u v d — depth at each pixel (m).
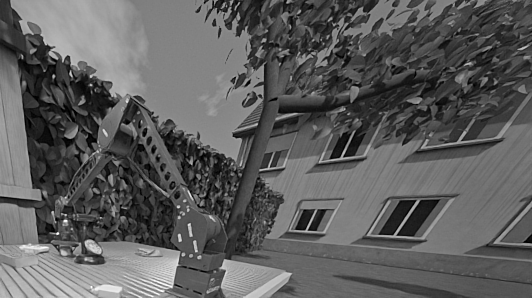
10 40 0.961
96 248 0.852
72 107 2.055
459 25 2.451
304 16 2.643
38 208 2.235
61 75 1.880
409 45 3.178
